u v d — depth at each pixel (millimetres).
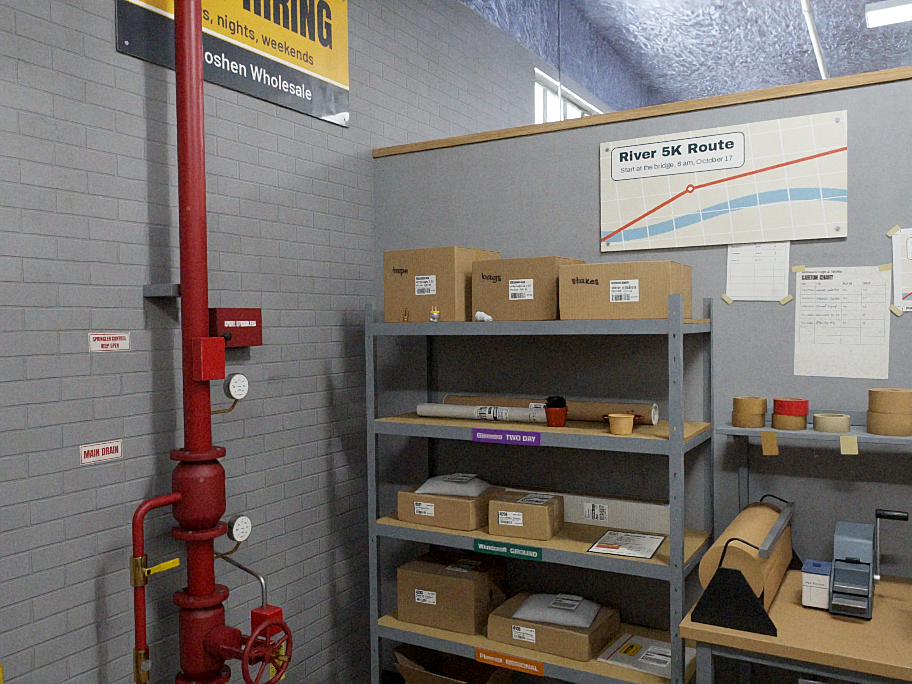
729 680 2950
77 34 2387
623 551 2710
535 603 2985
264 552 3086
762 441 2580
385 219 3692
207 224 2832
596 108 6398
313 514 3341
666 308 2609
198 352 2494
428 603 3128
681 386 2525
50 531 2313
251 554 3024
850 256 2700
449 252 3022
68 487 2363
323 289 3397
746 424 2648
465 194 3468
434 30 4196
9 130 2206
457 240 3496
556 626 2865
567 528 3032
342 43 3490
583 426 2897
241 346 2978
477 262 3006
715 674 2976
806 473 2792
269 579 3110
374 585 3165
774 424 2619
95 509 2441
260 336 2955
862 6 5933
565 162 3223
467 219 3466
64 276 2351
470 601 3037
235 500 2952
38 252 2280
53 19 2320
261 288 3070
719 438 2942
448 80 4325
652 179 3029
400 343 3670
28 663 2255
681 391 2525
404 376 3664
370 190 3695
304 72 3270
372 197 3709
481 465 3468
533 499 2966
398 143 3899
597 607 3014
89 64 2422
